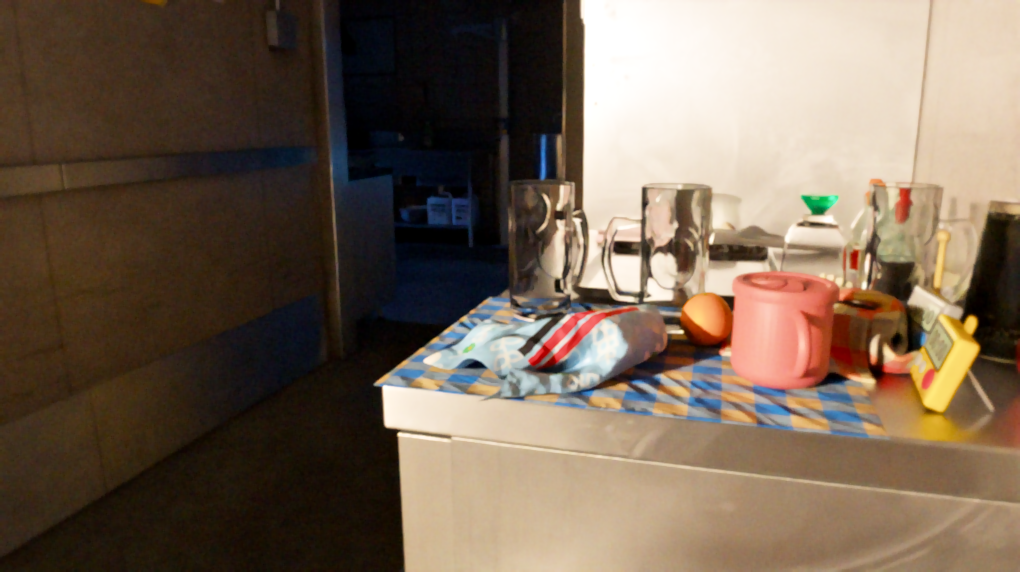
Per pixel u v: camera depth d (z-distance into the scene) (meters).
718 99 1.303
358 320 3.695
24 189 1.632
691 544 0.536
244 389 2.518
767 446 0.502
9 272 1.628
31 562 1.626
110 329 1.929
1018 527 0.465
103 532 1.756
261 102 2.514
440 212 5.850
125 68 1.920
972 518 0.472
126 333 1.984
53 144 1.720
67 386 1.802
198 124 2.213
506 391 0.528
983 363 0.621
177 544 1.710
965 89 0.985
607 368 0.566
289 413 2.505
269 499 1.924
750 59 1.272
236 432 2.348
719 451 0.513
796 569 0.516
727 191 1.335
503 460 0.566
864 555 0.500
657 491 0.534
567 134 2.588
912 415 0.512
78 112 1.784
